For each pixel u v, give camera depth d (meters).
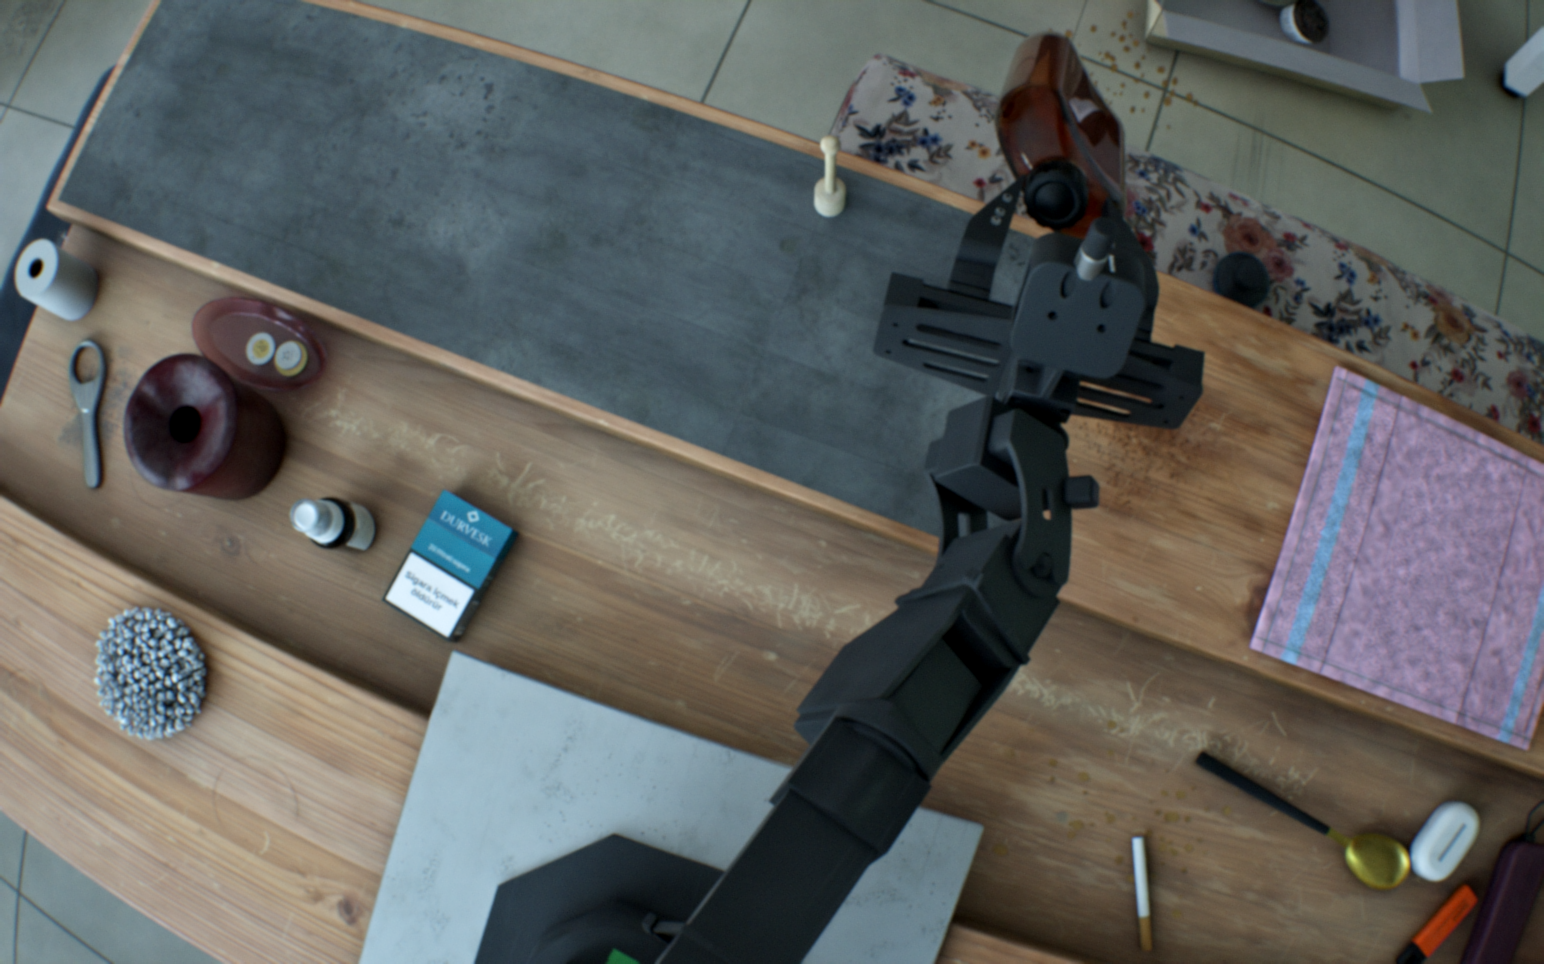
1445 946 0.841
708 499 0.895
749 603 0.884
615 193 0.890
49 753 0.832
